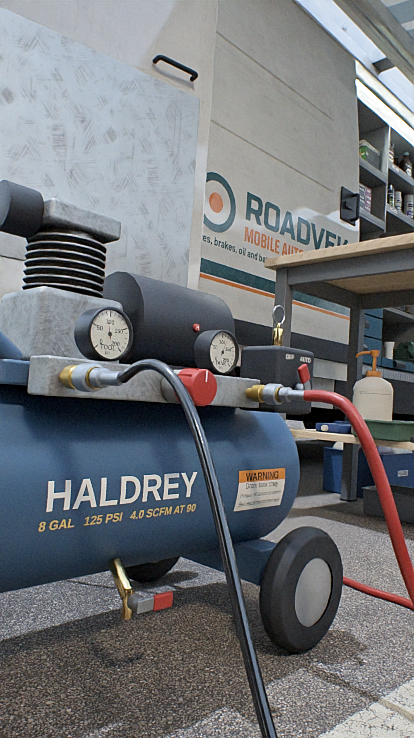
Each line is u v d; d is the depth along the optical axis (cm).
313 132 263.4
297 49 259.2
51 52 149.9
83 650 76.1
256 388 72.7
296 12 262.6
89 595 97.0
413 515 178.9
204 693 67.1
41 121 148.1
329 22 290.2
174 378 42.4
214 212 212.8
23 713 60.4
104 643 78.7
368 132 359.7
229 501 77.8
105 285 83.3
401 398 343.8
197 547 79.7
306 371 76.1
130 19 165.3
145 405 73.1
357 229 290.0
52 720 59.5
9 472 54.8
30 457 56.8
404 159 376.4
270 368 76.4
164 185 171.1
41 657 73.4
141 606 62.9
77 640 79.1
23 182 145.2
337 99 283.7
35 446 57.7
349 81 295.1
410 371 368.6
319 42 274.8
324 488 237.9
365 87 323.8
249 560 85.6
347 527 167.5
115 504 63.7
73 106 153.6
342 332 280.2
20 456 56.1
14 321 70.7
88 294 73.6
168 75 173.2
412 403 355.0
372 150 343.9
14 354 57.6
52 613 88.1
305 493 228.1
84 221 71.8
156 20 170.7
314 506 199.4
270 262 185.3
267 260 186.4
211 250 211.8
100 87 158.5
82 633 81.5
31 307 67.7
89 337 57.3
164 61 167.7
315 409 324.3
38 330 66.6
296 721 62.4
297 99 256.0
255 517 83.8
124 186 162.8
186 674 71.4
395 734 61.2
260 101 234.8
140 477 66.3
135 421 69.3
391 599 103.5
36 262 72.1
